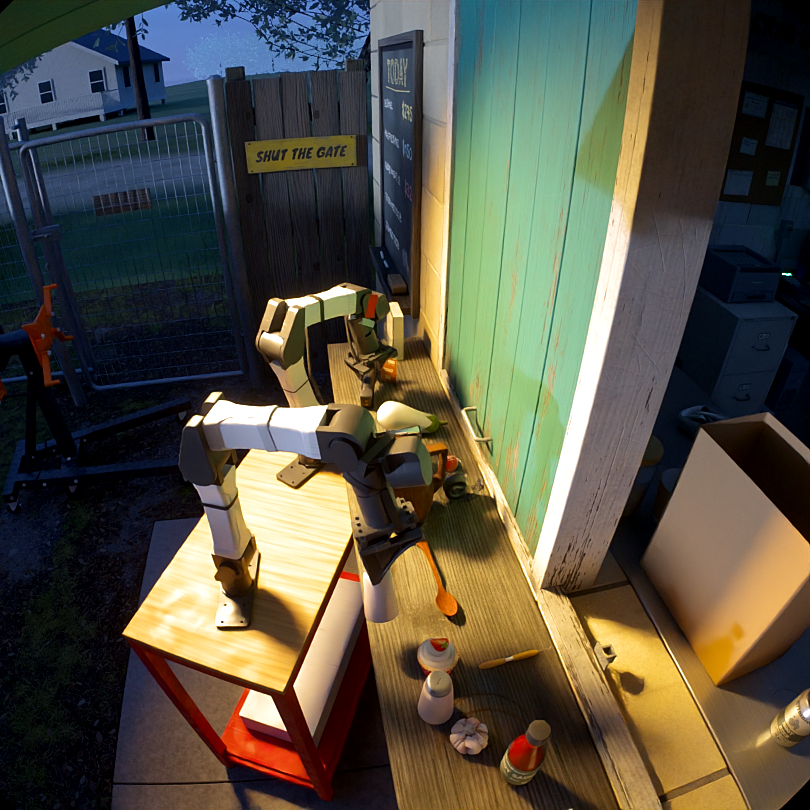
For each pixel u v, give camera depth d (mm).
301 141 2454
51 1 214
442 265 1411
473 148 1068
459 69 1075
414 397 1502
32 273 2530
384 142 2025
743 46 439
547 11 653
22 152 2181
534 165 794
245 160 2475
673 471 1084
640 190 526
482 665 839
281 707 927
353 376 1594
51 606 1898
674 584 896
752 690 762
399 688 819
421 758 721
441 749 732
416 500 1042
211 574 1082
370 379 1450
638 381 684
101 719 1537
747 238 2876
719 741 697
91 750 1440
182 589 1047
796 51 2194
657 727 734
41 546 2153
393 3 1594
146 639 944
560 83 663
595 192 631
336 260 2872
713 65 450
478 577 1003
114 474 2379
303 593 1049
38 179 2441
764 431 843
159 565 2109
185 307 4207
